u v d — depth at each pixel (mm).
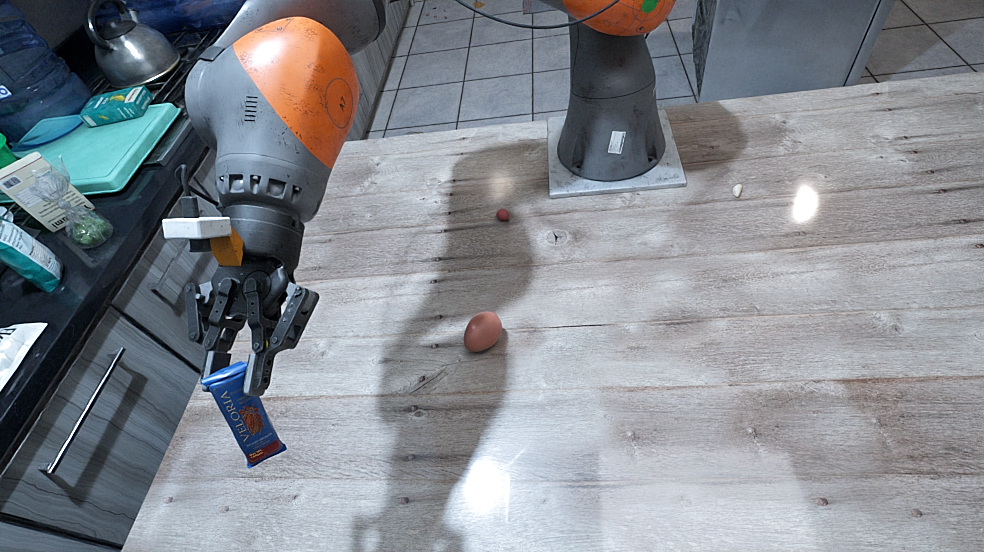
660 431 738
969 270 821
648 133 1034
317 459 795
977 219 879
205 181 1406
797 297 840
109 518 1062
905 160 991
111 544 1069
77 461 1002
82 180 1216
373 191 1194
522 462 741
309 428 831
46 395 963
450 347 886
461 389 831
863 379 738
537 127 1250
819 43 2001
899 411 703
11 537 879
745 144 1092
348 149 1320
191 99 490
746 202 988
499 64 2914
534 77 2767
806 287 849
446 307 943
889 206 927
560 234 1013
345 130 528
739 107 1174
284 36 471
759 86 2183
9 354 920
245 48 467
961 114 1046
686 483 688
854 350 768
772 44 2036
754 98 1186
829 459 679
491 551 674
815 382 747
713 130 1138
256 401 469
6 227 982
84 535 1006
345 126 524
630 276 921
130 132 1329
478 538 686
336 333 946
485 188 1137
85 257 1098
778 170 1028
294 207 480
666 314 859
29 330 957
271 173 458
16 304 1036
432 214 1111
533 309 909
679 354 809
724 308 848
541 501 703
